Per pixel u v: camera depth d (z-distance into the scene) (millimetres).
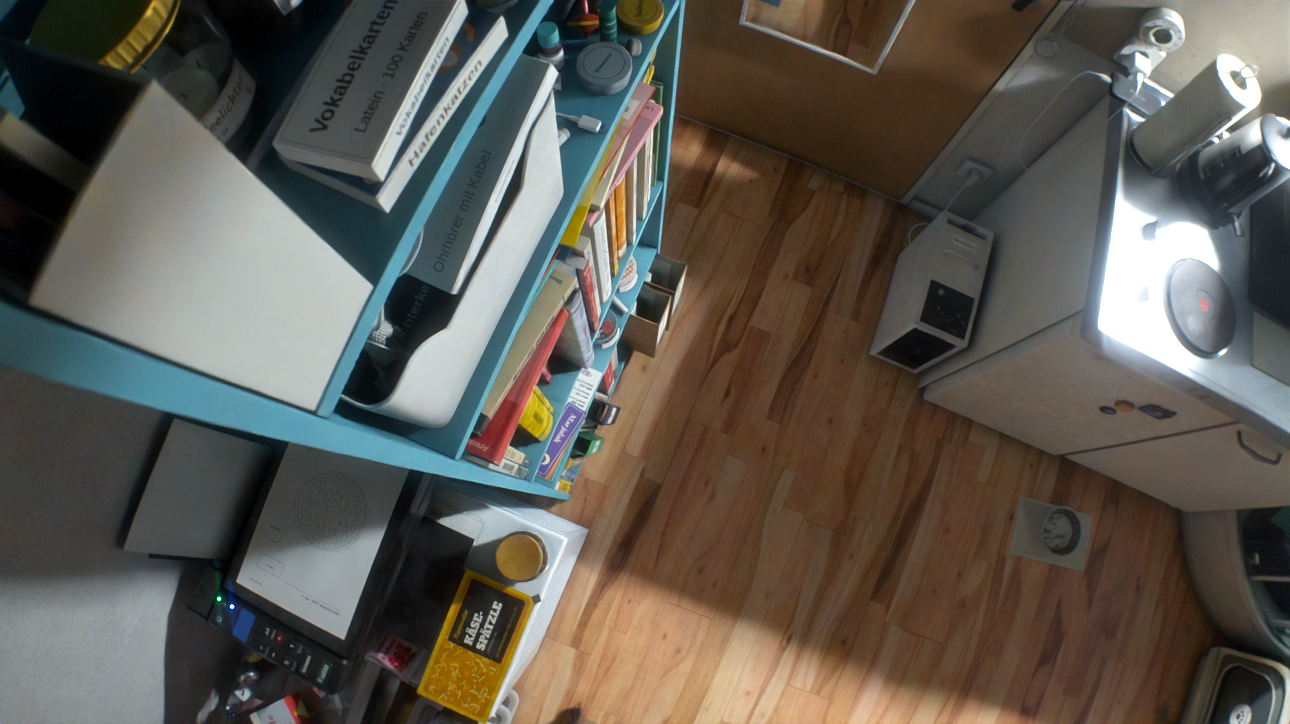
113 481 764
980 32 1209
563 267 823
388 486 993
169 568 943
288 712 1131
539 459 1072
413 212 347
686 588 1718
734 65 1671
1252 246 1027
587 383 1417
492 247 506
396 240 343
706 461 1788
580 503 1767
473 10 346
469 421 607
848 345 1853
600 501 1768
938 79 1397
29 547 633
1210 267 1005
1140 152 1052
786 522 1752
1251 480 1246
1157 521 1729
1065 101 1268
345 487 993
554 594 1451
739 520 1755
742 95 1782
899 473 1776
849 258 1908
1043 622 1677
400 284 558
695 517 1757
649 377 1837
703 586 1719
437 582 1090
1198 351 979
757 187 1956
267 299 252
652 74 835
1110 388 1200
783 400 1821
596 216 804
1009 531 1736
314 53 371
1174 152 987
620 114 684
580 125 664
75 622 742
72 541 709
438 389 529
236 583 960
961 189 1709
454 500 1165
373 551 972
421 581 1091
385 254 342
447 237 484
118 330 178
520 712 1649
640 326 1529
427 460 518
